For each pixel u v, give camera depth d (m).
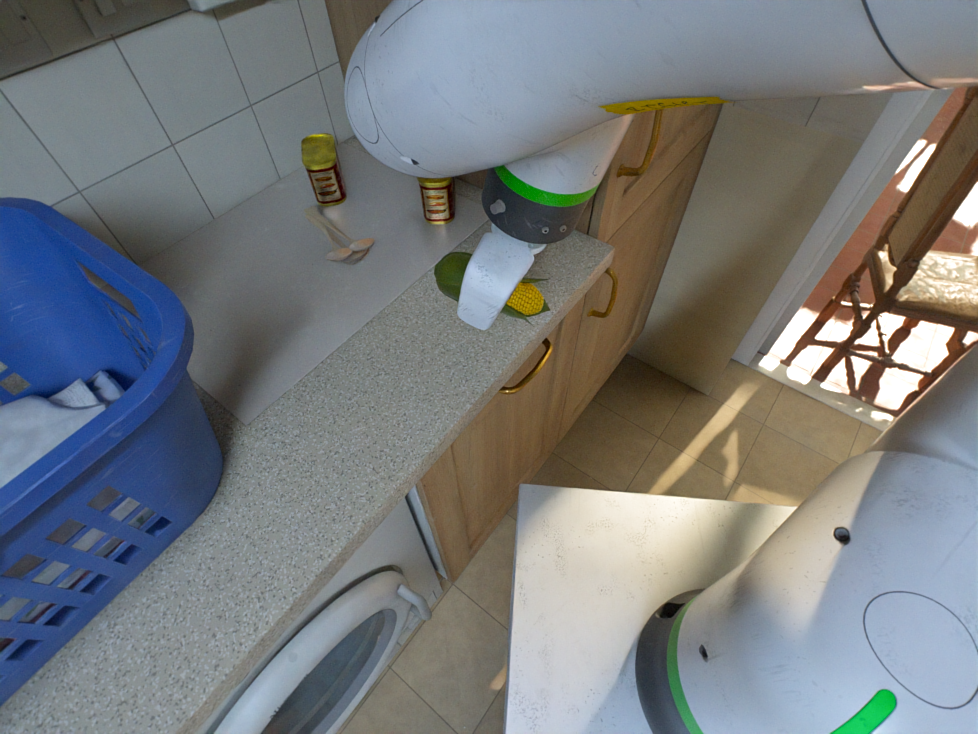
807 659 0.239
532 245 0.520
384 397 0.661
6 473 0.556
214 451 0.568
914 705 0.219
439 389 0.666
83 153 0.699
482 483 1.007
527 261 0.496
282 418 0.646
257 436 0.632
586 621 0.469
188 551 0.549
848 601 0.250
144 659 0.488
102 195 0.741
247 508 0.576
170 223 0.840
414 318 0.742
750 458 1.572
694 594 0.451
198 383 0.680
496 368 0.683
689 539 0.511
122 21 0.653
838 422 1.638
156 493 0.479
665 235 1.259
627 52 0.152
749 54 0.125
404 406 0.652
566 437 1.635
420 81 0.237
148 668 0.484
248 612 0.511
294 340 0.720
